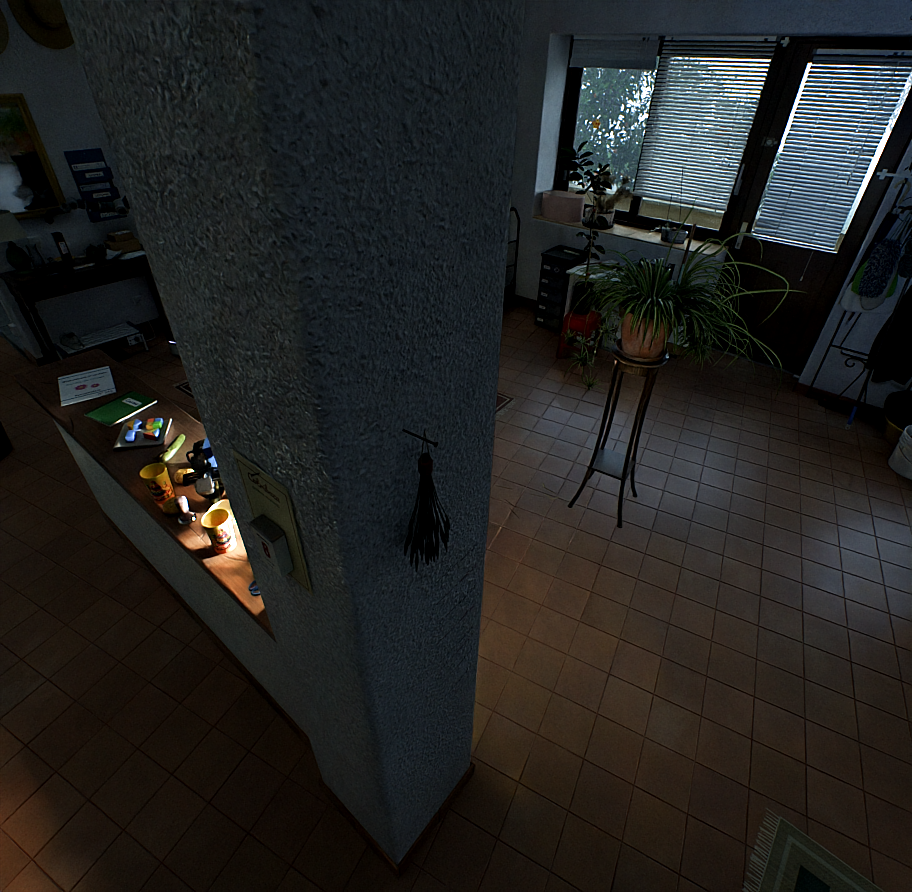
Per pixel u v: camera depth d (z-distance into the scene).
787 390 4.432
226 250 0.609
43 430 3.741
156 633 2.472
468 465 1.001
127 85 0.585
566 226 5.068
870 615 2.641
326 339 0.604
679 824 1.901
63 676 2.294
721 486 3.415
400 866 1.714
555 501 3.264
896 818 1.932
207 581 1.921
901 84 3.455
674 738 2.142
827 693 2.309
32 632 2.461
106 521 3.029
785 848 1.848
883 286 3.593
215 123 0.511
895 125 3.578
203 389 0.867
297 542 0.895
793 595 2.729
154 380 4.333
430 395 0.811
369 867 1.781
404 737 1.306
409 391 0.765
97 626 2.494
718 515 3.196
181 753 2.055
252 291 0.613
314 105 0.483
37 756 2.036
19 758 2.028
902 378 3.625
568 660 2.408
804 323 4.467
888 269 3.526
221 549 1.605
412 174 0.608
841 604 2.691
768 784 2.013
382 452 0.773
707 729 2.173
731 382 4.521
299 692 1.470
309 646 1.174
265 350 0.660
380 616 0.964
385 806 1.428
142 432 2.091
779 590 2.753
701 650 2.464
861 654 2.465
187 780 1.980
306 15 0.447
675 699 2.272
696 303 2.341
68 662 2.348
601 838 1.862
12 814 1.882
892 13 3.119
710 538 3.042
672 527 3.106
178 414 2.223
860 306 3.822
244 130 0.487
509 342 5.052
